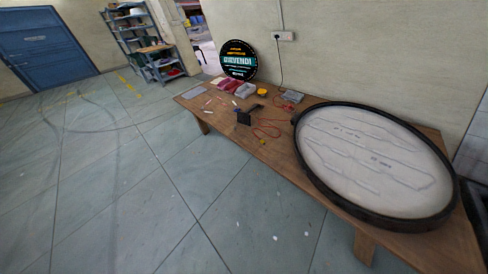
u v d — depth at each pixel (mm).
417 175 603
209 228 838
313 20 1002
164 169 1196
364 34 859
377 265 660
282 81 1431
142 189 1074
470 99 709
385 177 610
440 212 478
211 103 1304
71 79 3413
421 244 461
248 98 1308
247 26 1402
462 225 487
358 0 808
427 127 835
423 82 789
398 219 475
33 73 3033
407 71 810
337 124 890
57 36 3209
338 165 675
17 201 1099
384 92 925
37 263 790
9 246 868
